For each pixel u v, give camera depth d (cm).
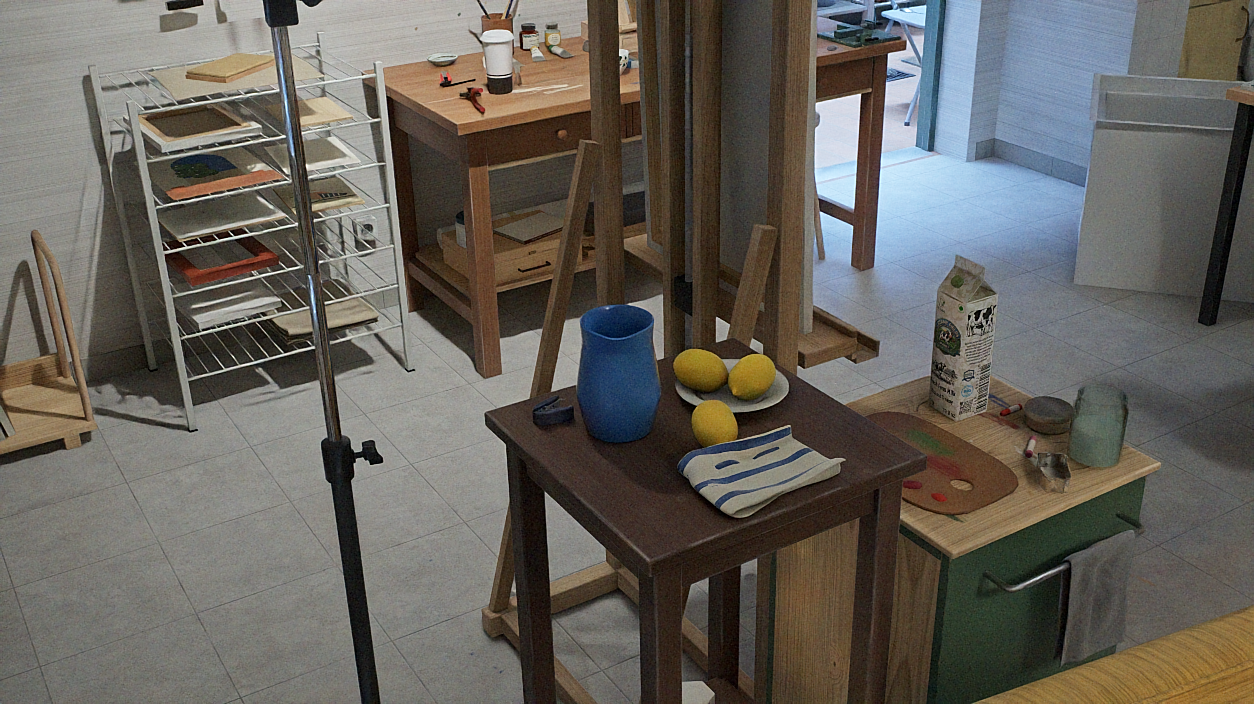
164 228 393.0
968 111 555.7
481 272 378.9
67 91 364.8
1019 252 472.7
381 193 426.0
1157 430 357.3
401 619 290.8
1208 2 516.0
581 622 288.4
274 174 362.1
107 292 391.0
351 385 391.8
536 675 200.1
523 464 183.8
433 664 276.9
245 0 381.1
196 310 368.8
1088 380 384.0
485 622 283.6
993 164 561.3
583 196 255.0
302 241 147.3
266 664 278.2
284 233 391.6
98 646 284.8
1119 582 198.4
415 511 329.7
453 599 296.9
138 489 342.1
